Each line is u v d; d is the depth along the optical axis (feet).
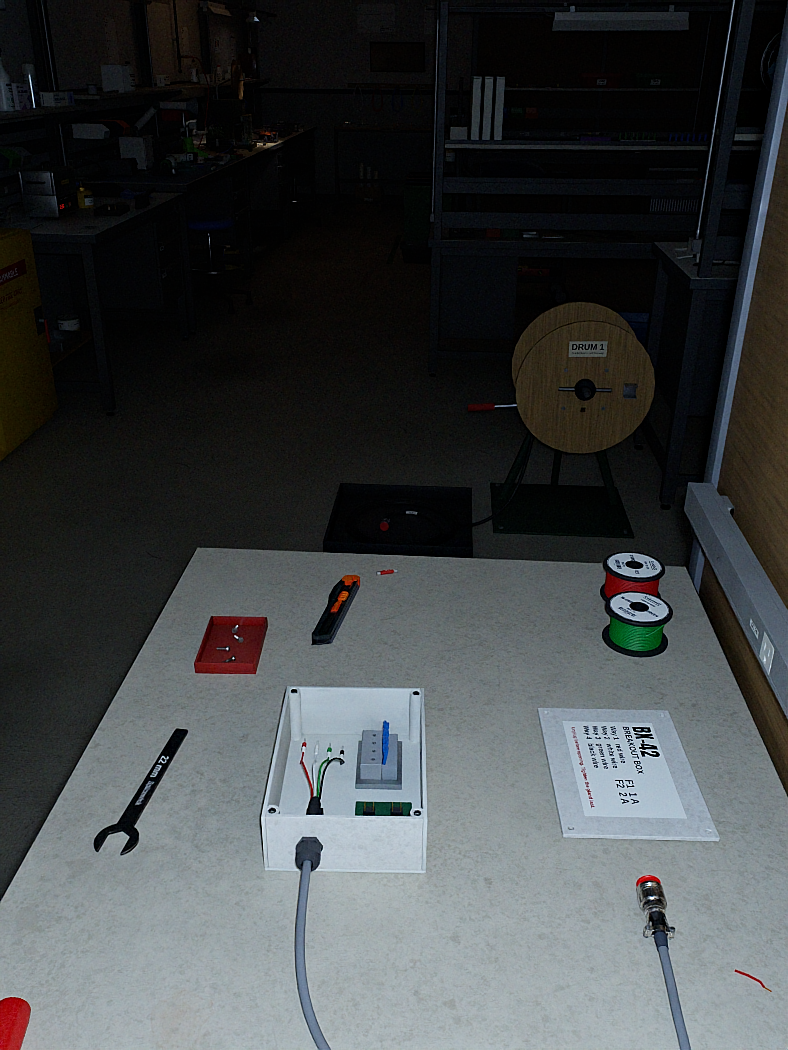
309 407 15.832
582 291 23.974
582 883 2.883
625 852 2.997
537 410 10.379
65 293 19.083
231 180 22.626
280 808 3.138
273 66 36.389
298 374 17.488
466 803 3.184
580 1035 2.441
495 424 15.164
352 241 30.302
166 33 25.011
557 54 26.640
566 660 3.949
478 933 2.715
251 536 11.526
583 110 26.950
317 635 4.017
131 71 20.698
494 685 3.786
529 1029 2.454
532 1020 2.476
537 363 10.148
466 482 13.063
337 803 3.160
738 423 4.086
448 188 16.025
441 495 12.261
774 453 3.623
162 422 15.110
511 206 28.459
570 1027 2.460
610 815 3.099
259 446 14.214
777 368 3.630
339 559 4.731
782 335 3.591
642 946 2.684
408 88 36.333
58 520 11.879
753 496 3.848
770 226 3.786
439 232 16.251
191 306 19.611
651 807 3.134
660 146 15.421
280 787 3.169
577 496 12.590
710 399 12.196
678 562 11.018
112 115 21.345
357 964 2.620
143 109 23.388
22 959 2.633
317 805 2.994
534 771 3.331
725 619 4.164
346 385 16.922
